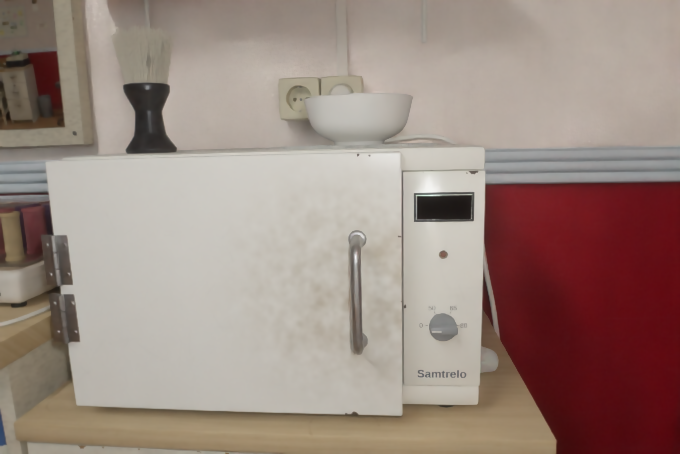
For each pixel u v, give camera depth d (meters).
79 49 0.823
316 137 0.833
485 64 0.789
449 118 0.809
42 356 0.596
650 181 0.788
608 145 0.794
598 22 0.764
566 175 0.797
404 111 0.531
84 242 0.480
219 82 0.832
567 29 0.769
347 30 0.799
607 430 0.876
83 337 0.497
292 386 0.486
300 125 0.832
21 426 0.509
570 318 0.847
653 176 0.784
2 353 0.519
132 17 0.826
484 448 0.467
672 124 0.779
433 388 0.501
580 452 0.887
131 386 0.502
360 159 0.442
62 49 0.813
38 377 0.588
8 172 0.884
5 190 0.887
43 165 0.872
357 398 0.482
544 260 0.834
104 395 0.507
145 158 0.461
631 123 0.785
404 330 0.493
